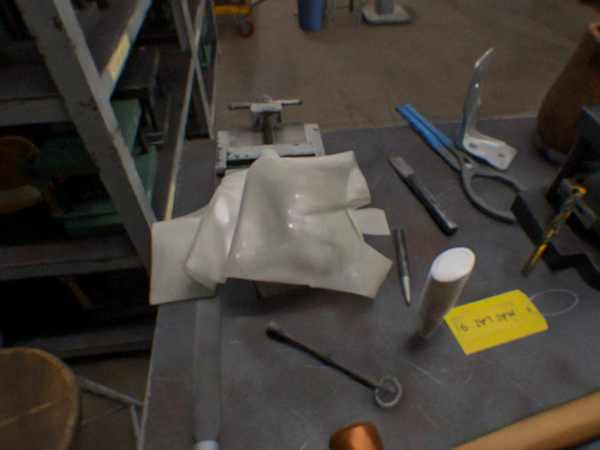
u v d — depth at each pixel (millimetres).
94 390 867
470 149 610
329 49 2865
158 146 1184
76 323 1256
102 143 701
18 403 658
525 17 3230
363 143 646
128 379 1253
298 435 352
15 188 1023
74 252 932
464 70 2616
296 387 381
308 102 2371
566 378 382
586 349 401
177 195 569
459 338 412
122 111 992
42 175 861
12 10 903
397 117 2245
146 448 347
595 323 421
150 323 1252
